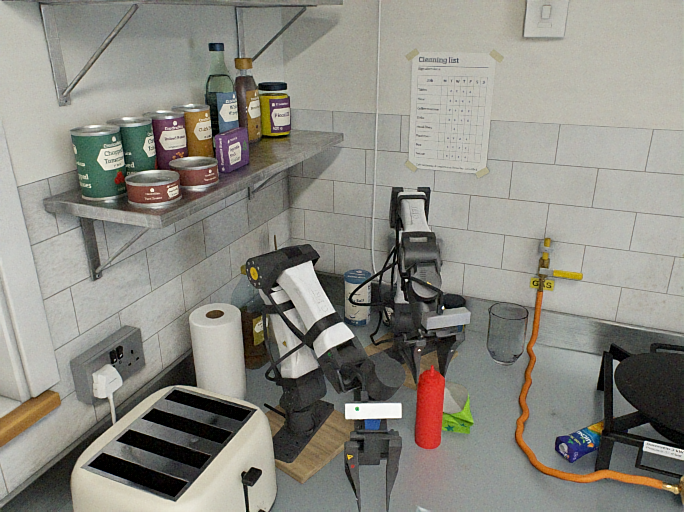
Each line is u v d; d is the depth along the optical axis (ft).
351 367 3.156
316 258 3.677
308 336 3.564
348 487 3.720
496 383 4.751
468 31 4.654
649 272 4.764
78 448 3.637
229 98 4.026
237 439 3.218
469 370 4.925
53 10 3.059
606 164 4.603
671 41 4.155
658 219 4.597
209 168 3.348
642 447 3.604
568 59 4.447
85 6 3.268
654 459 3.942
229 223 4.921
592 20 4.296
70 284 3.445
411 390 4.669
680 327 4.823
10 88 2.924
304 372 3.860
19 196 3.051
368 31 4.964
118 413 3.927
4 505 3.198
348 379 3.381
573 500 3.615
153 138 3.401
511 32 4.535
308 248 3.692
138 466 3.046
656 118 4.358
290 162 4.082
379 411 3.007
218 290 4.914
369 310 5.629
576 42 4.386
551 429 4.226
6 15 2.852
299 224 5.931
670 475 3.612
